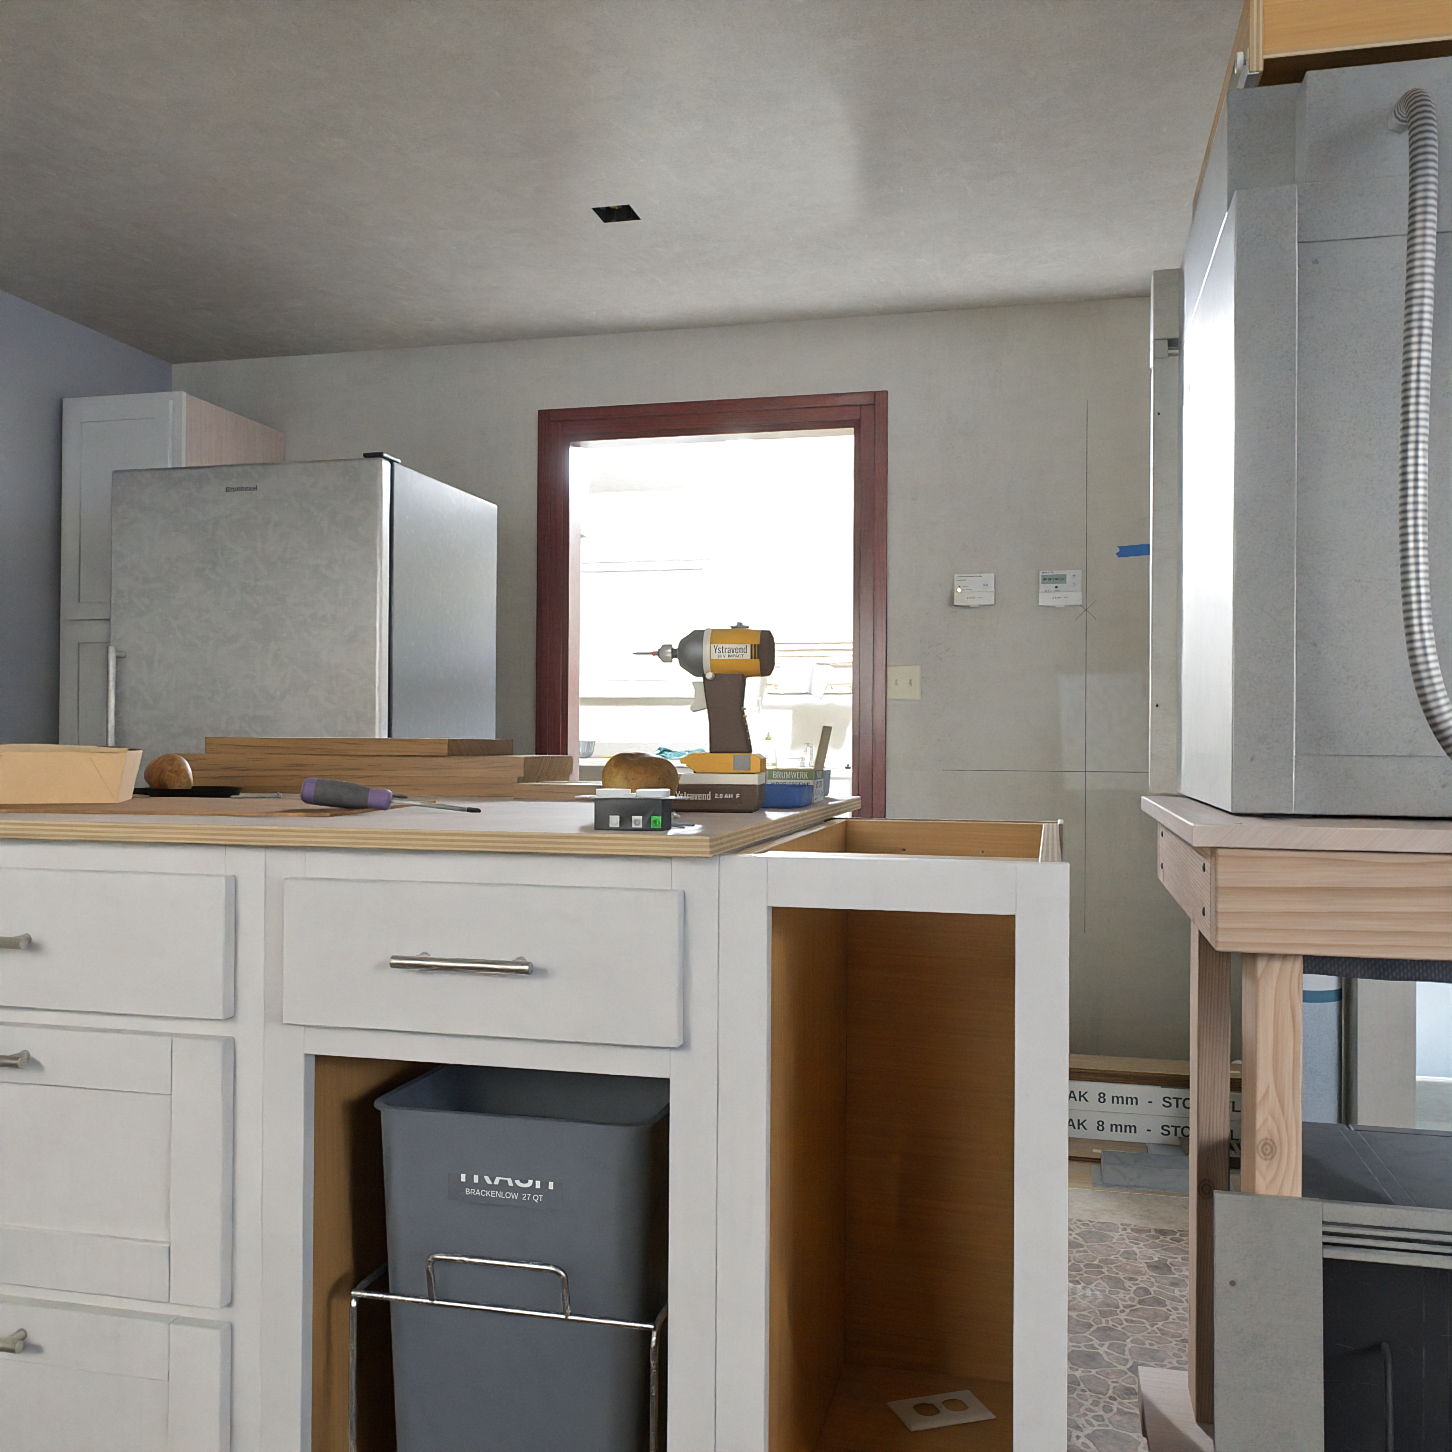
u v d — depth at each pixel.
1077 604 4.251
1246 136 1.294
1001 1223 1.728
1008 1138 1.727
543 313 4.439
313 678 3.566
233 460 4.640
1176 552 1.791
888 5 2.576
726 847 1.228
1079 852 4.268
